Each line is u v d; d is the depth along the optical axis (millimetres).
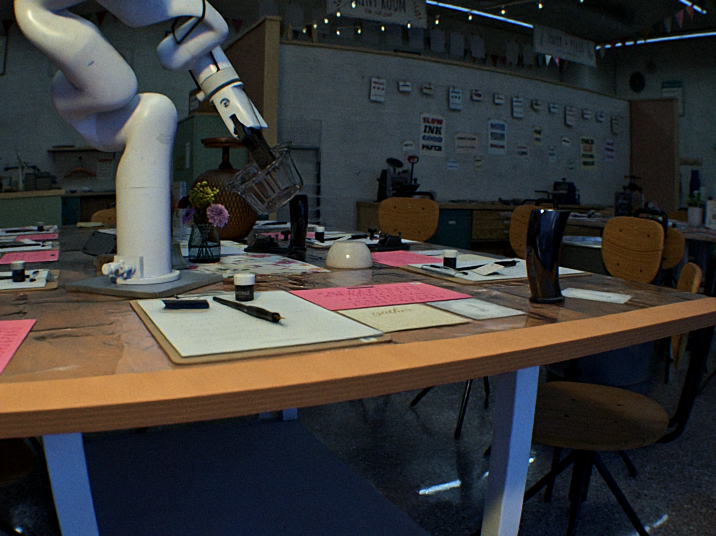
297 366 588
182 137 4974
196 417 503
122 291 922
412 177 5612
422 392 2578
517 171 6485
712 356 3232
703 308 865
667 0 6855
